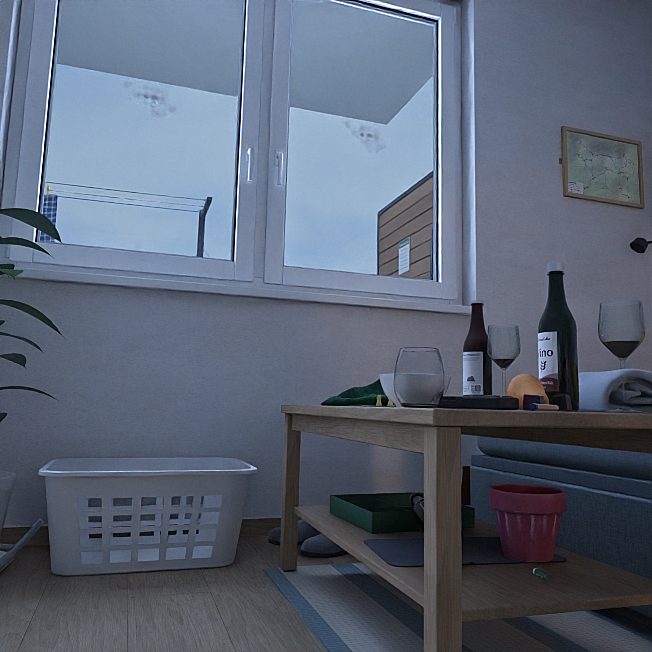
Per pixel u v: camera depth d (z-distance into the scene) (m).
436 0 2.726
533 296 2.576
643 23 2.989
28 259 2.030
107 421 1.973
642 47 2.967
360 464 2.234
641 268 2.789
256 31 2.401
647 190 2.861
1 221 2.036
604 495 1.340
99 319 2.004
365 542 1.233
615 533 1.303
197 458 2.011
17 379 1.904
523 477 1.618
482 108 2.611
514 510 1.104
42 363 1.932
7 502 1.613
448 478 0.834
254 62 2.382
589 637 1.206
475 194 2.545
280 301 2.212
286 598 1.410
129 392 2.006
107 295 2.021
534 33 2.757
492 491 1.151
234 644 1.139
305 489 2.156
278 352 2.186
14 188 2.062
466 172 2.624
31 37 2.123
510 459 1.730
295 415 1.644
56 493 1.545
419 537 1.306
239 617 1.284
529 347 2.537
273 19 2.454
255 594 1.442
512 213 2.594
